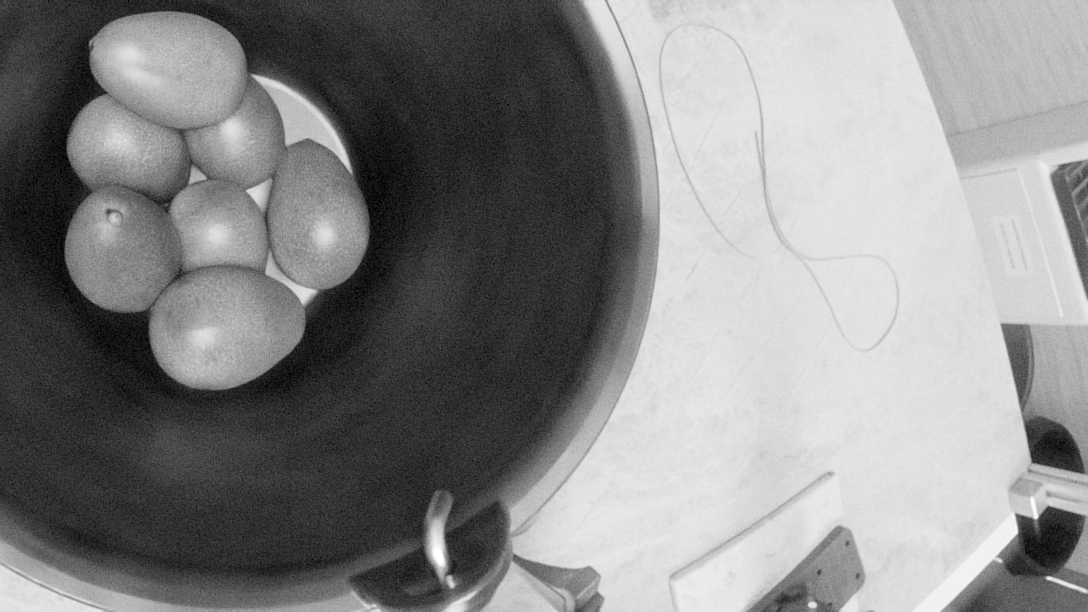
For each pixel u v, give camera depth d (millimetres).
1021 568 491
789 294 411
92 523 167
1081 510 256
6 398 212
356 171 441
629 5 507
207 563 158
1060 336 629
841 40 502
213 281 311
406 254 346
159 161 364
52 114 366
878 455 348
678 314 409
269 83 465
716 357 394
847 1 519
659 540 340
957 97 886
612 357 171
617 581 330
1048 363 643
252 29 419
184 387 309
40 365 253
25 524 154
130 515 178
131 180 358
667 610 316
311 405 275
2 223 304
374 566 151
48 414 222
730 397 381
